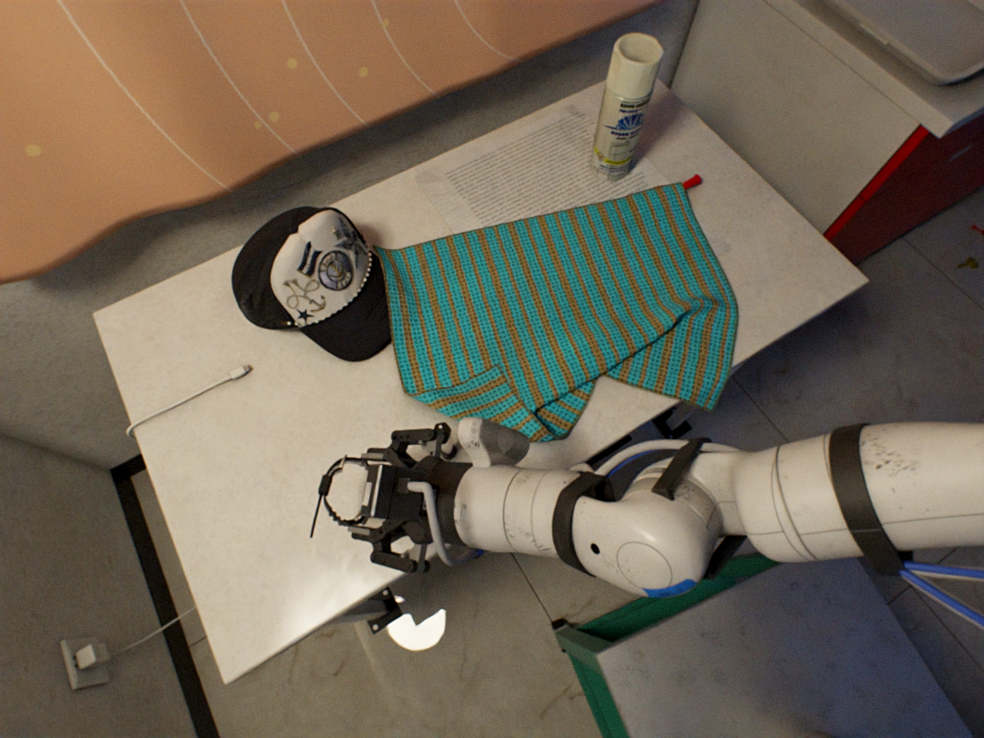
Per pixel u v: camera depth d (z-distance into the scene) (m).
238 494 0.668
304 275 0.661
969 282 1.663
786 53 1.025
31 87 0.594
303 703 1.223
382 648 1.267
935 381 1.532
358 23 0.719
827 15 0.949
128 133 0.673
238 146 0.762
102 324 0.764
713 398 0.731
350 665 1.253
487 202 0.847
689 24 1.182
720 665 0.690
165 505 0.662
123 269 0.913
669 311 0.748
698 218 0.834
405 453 0.568
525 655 1.260
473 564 1.341
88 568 1.090
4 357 0.926
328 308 0.703
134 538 1.295
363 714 1.214
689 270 0.792
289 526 0.652
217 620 0.611
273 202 0.968
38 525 1.022
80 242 0.757
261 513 0.658
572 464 0.681
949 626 1.281
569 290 0.779
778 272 0.794
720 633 0.705
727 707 0.672
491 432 0.471
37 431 1.112
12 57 0.564
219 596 0.621
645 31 1.126
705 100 1.250
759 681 0.683
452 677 1.243
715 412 1.497
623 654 0.696
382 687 1.235
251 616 0.612
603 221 0.829
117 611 1.104
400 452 0.562
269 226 0.703
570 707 1.218
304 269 0.656
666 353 0.739
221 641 0.602
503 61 0.895
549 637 1.275
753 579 0.731
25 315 0.883
